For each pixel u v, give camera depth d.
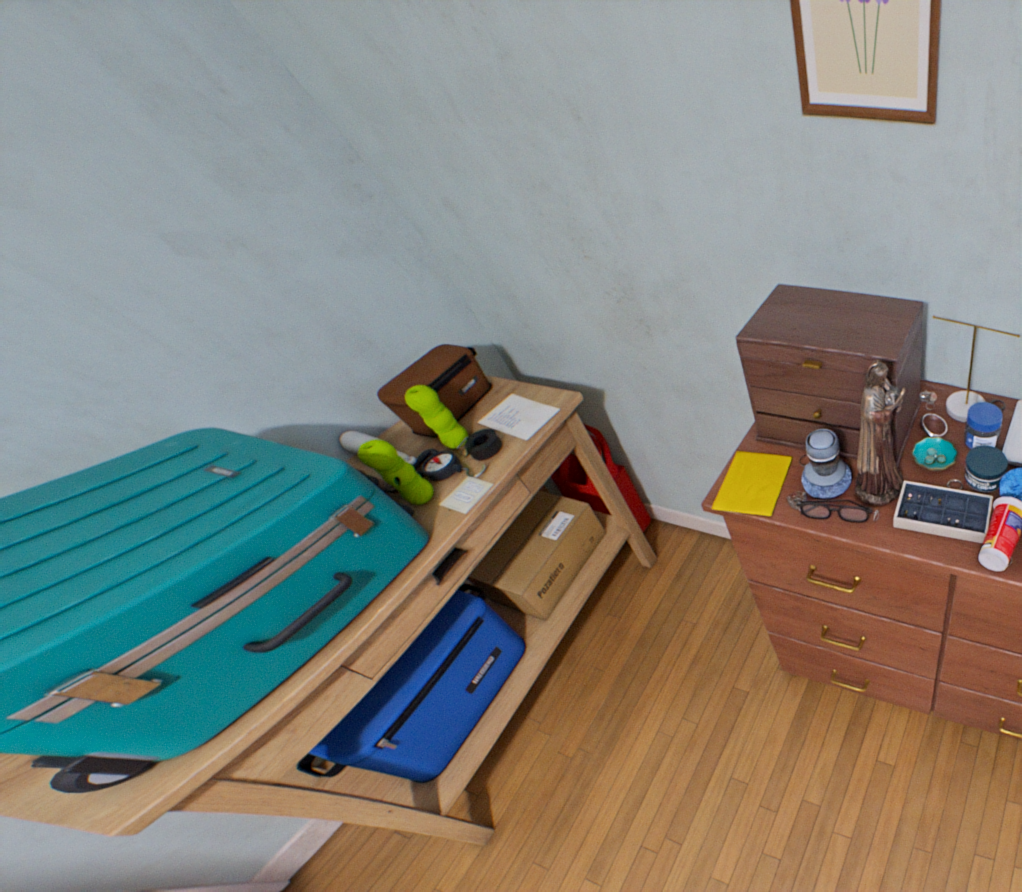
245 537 0.838
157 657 0.796
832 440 0.955
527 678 1.494
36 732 0.747
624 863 1.412
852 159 0.902
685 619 1.861
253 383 1.119
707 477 1.807
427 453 1.255
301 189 1.133
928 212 0.940
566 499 1.692
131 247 0.989
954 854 1.433
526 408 1.375
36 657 0.728
